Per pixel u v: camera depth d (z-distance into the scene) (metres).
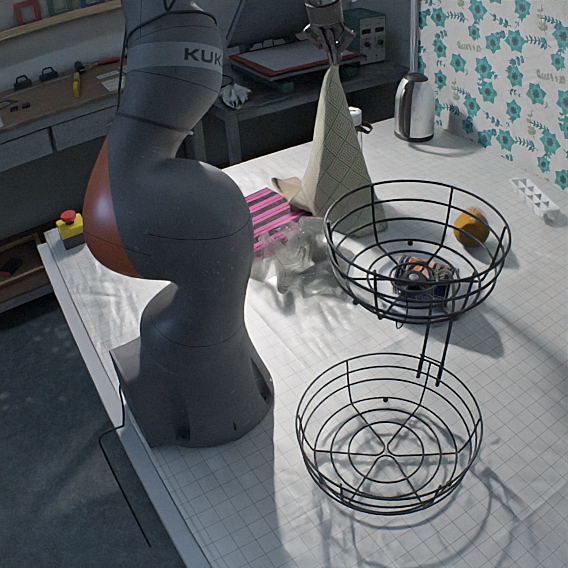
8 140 1.939
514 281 1.234
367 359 1.085
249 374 0.954
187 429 0.964
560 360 1.038
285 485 0.882
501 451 0.894
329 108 1.336
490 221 1.427
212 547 0.801
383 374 1.052
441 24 1.700
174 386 0.904
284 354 1.110
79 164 2.682
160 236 0.741
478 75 1.658
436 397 0.999
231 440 0.951
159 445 0.956
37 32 2.244
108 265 0.798
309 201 1.468
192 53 0.728
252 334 1.159
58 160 2.612
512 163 1.673
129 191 0.746
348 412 0.989
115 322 1.212
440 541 0.780
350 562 0.768
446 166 1.669
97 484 1.743
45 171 2.604
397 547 0.780
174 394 0.914
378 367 0.979
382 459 0.907
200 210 0.740
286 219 1.482
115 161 0.753
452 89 1.783
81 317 1.232
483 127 1.730
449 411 0.971
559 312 1.143
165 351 0.873
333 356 1.097
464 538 0.779
